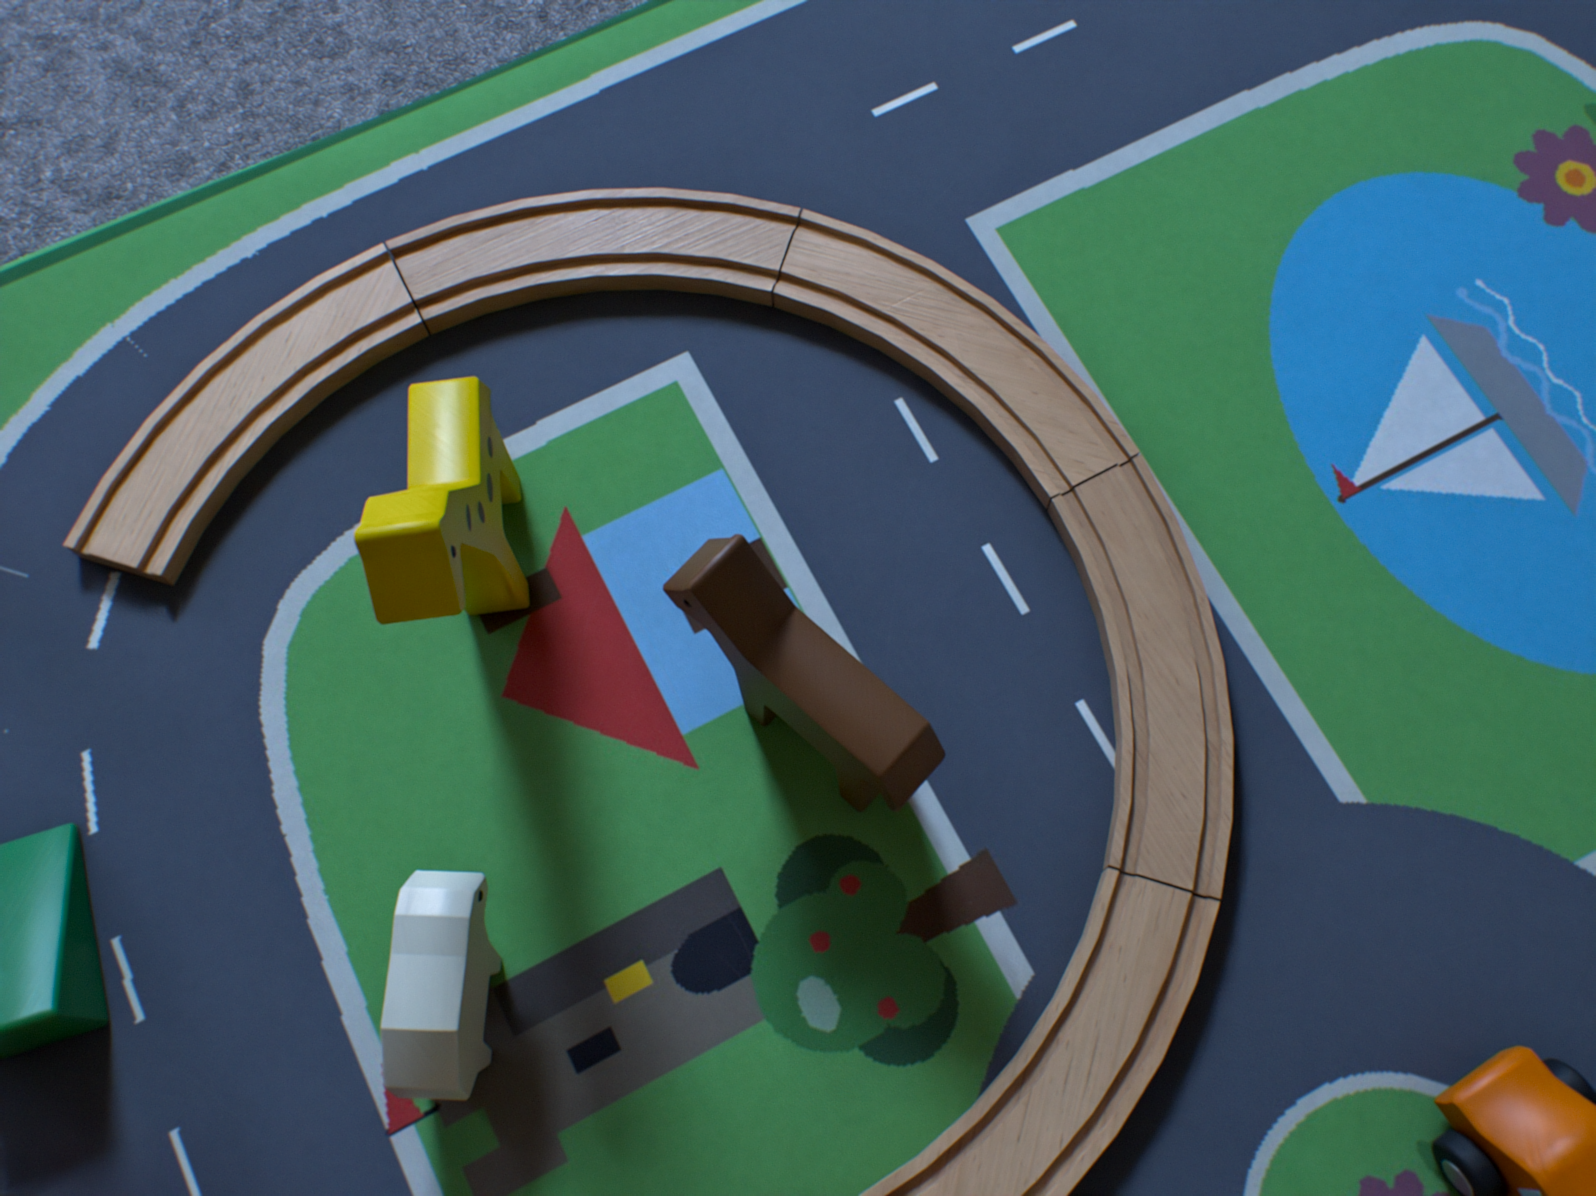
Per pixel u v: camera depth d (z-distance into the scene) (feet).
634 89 2.066
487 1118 1.629
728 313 1.952
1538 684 1.792
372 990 1.672
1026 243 1.988
